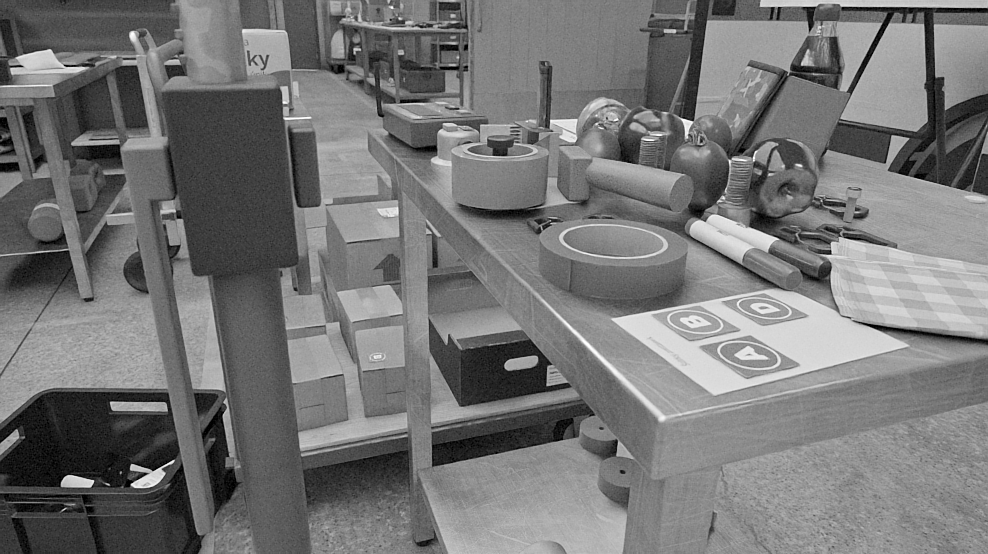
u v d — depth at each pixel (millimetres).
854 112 2745
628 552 465
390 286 1854
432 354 1719
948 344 407
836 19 869
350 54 11476
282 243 361
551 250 484
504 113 5688
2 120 4593
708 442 345
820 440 376
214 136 330
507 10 5380
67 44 4556
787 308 448
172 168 344
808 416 364
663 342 403
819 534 1439
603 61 5813
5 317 2383
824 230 601
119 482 1452
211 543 1392
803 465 1658
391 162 933
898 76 2540
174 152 327
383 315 1674
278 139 340
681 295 473
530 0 5408
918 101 2475
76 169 3092
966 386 403
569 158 682
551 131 784
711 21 2656
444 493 1244
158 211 360
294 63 11859
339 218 2117
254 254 358
